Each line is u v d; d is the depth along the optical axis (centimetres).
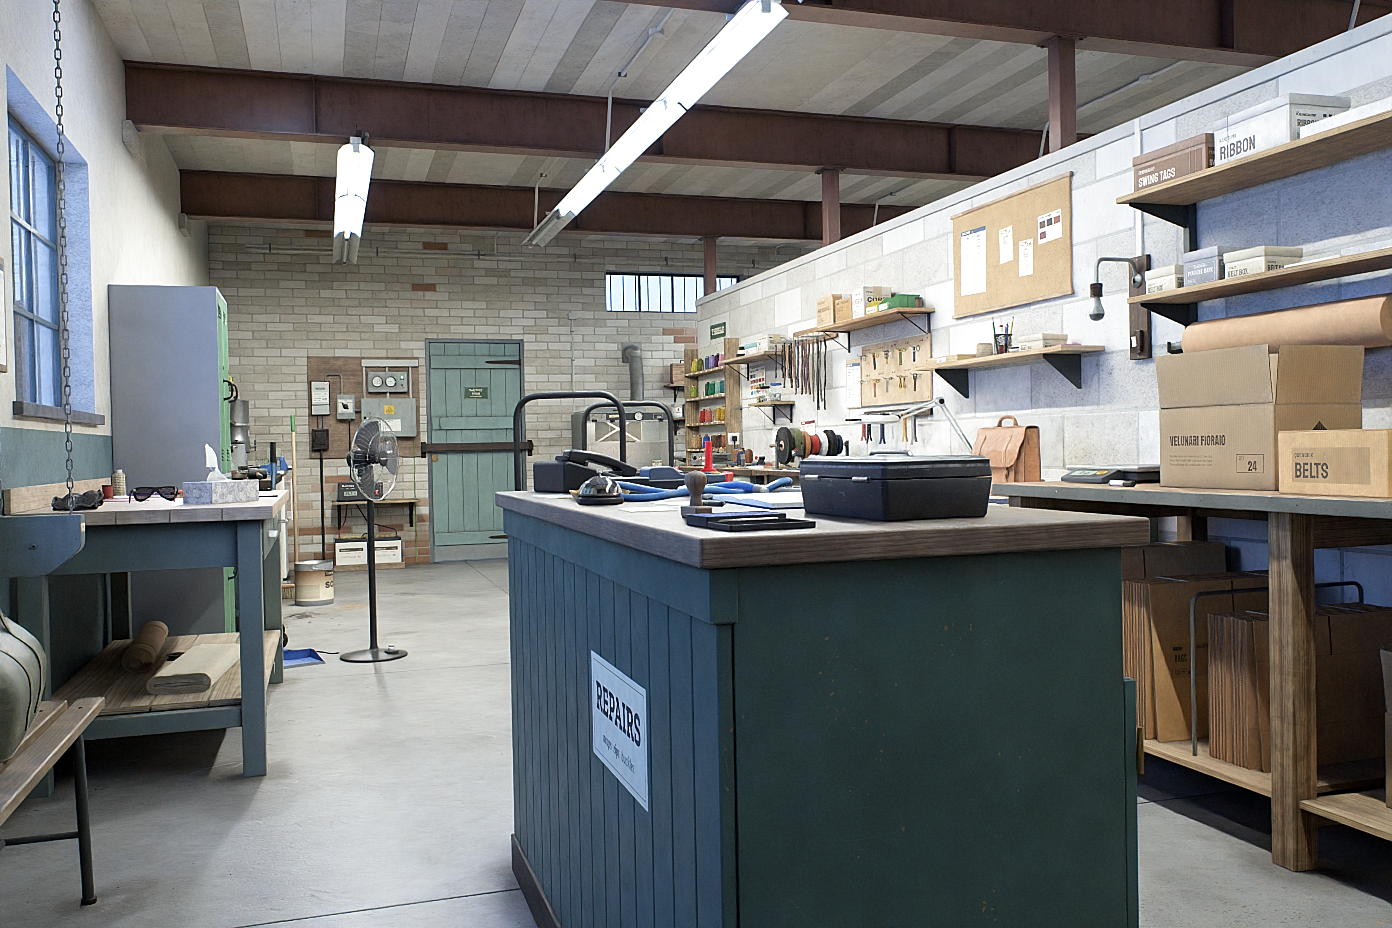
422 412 1043.9
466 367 1055.6
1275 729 271.9
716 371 867.6
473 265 1057.1
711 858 133.2
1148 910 247.9
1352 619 302.0
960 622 138.8
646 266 1107.6
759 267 1143.4
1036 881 142.4
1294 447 271.2
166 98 583.4
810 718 132.9
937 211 564.2
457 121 628.2
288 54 568.0
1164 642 323.1
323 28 533.9
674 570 141.5
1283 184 361.7
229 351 993.3
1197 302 398.4
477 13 519.3
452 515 1054.9
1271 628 272.4
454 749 393.1
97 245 494.8
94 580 470.7
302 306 1011.5
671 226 905.9
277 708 462.0
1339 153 327.9
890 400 612.4
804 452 644.5
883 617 135.6
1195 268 367.7
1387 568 329.6
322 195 825.3
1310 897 253.2
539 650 239.0
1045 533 140.2
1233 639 296.8
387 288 1033.4
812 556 130.7
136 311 518.9
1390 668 257.6
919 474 147.6
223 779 362.2
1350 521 273.8
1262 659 292.2
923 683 137.3
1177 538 396.9
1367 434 250.4
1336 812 258.7
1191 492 291.7
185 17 517.4
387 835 306.2
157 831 313.2
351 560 998.1
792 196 916.8
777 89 639.1
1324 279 341.9
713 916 133.0
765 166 684.9
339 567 994.2
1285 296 362.0
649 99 653.5
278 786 353.4
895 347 591.4
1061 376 472.8
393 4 507.3
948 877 138.6
